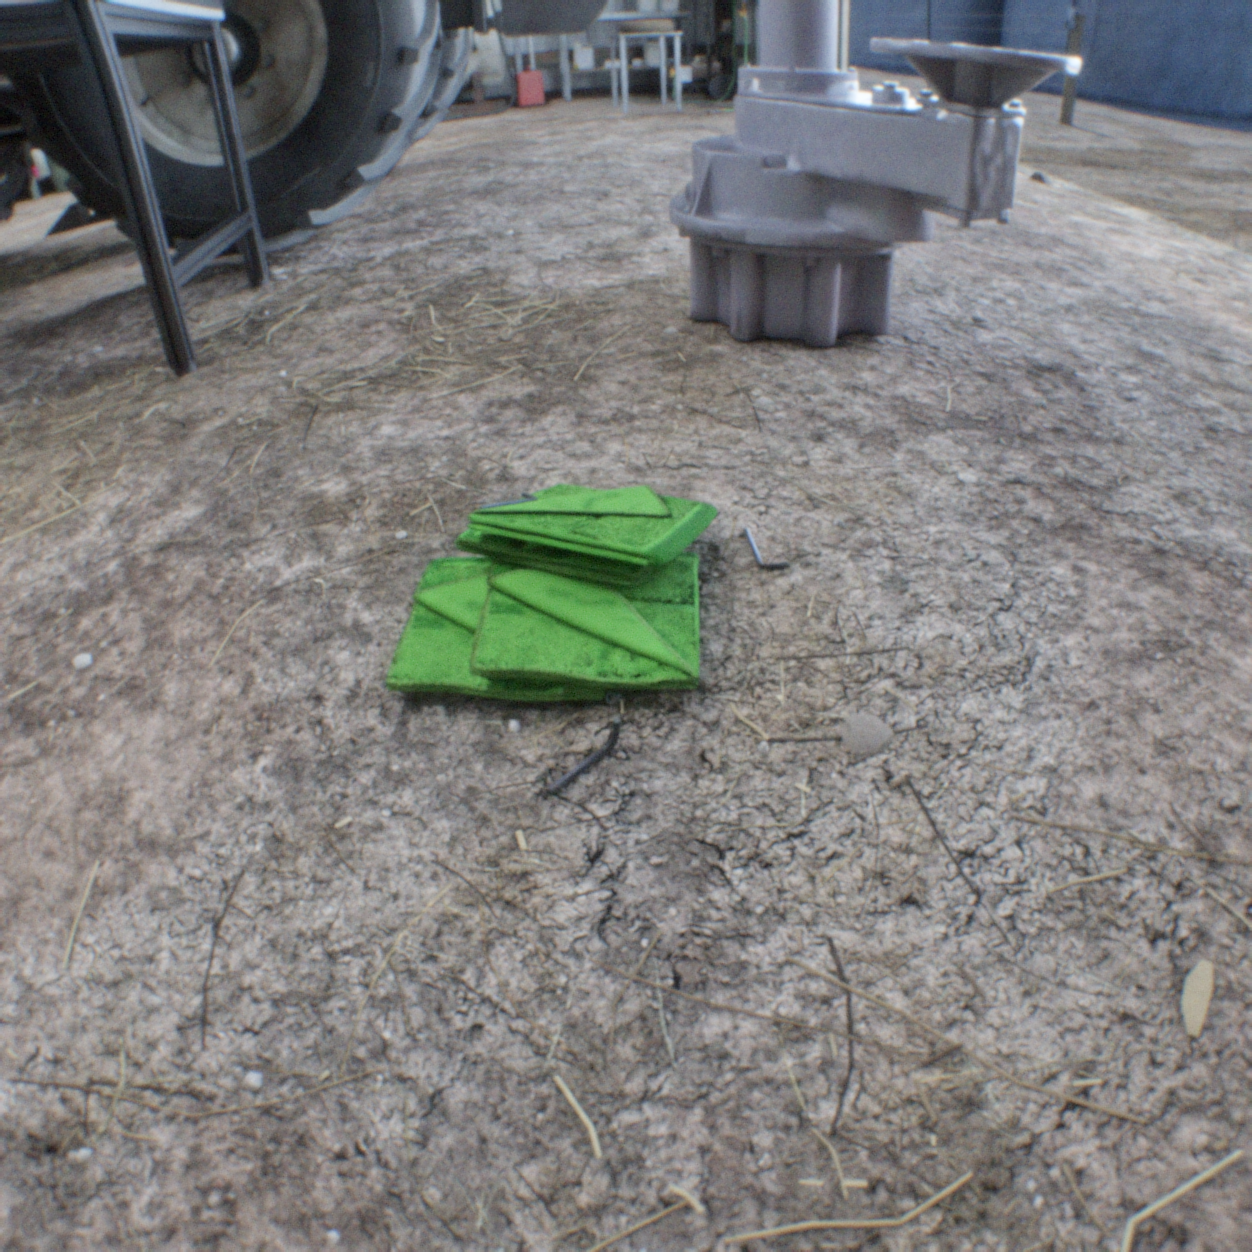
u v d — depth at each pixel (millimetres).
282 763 699
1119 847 590
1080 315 1610
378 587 900
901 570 889
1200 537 928
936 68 940
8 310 2364
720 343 1437
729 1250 391
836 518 974
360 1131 448
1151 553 903
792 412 1204
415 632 795
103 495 1130
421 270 1970
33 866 599
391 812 656
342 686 776
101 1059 471
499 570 834
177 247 2066
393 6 1786
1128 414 1210
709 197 1328
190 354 1520
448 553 946
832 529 956
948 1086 460
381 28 1809
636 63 6974
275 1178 419
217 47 1617
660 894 591
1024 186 3003
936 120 1003
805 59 1197
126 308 2076
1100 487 1025
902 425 1166
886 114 1039
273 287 2004
